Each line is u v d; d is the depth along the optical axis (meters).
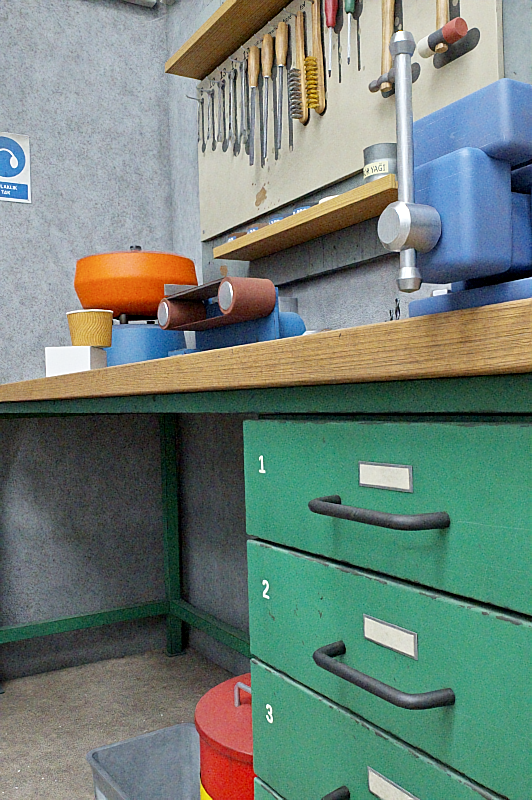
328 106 1.679
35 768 1.716
